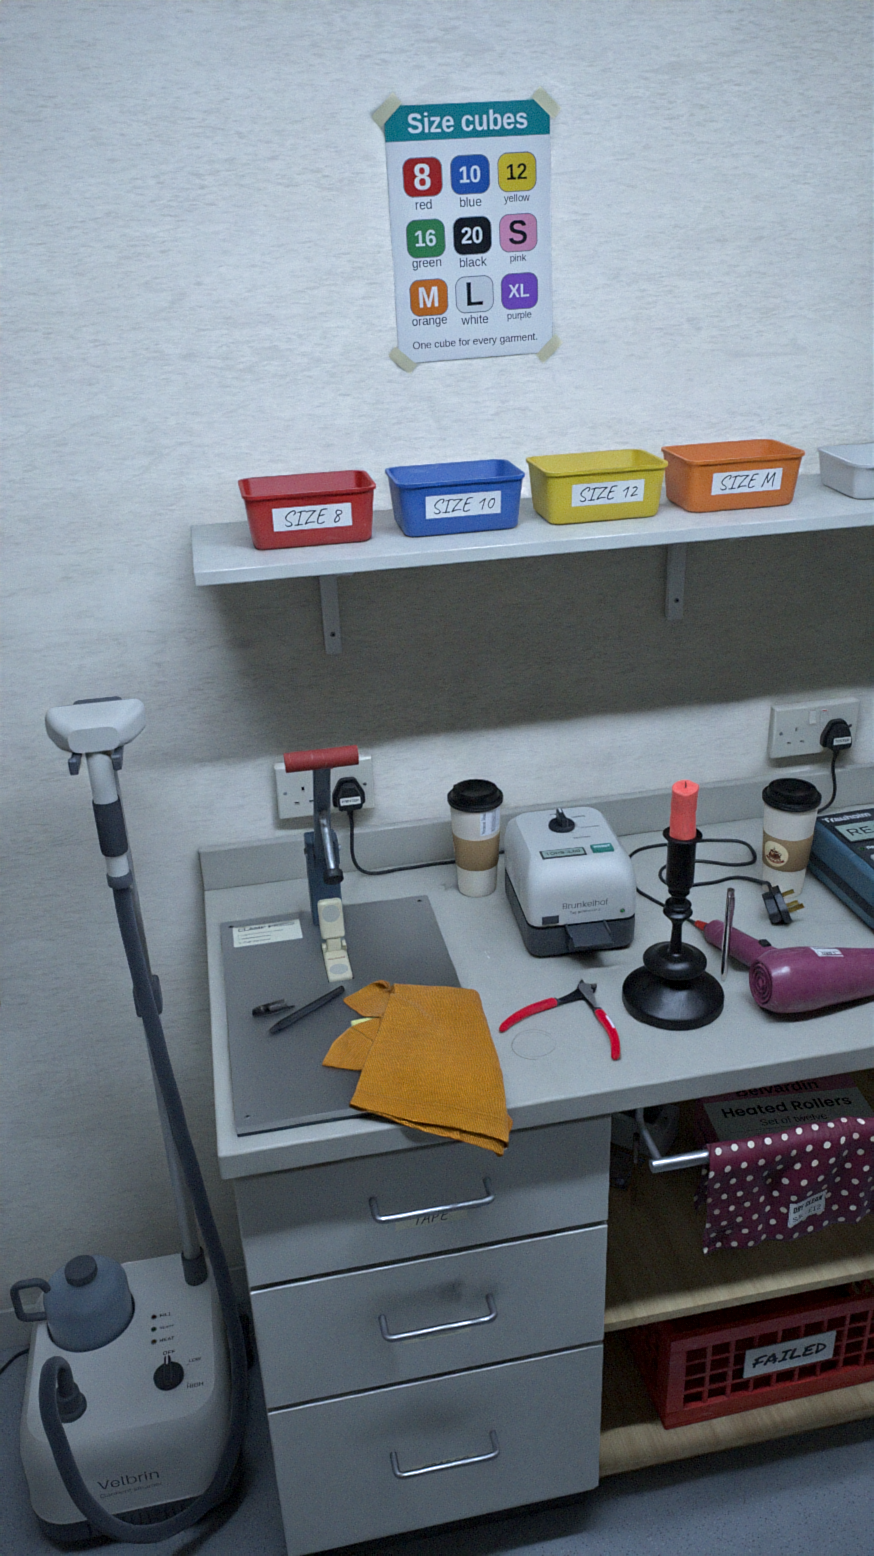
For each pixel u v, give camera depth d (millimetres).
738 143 1555
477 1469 1686
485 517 1514
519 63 1465
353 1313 1505
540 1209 1494
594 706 1863
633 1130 1962
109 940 1865
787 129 1560
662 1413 1869
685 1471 1916
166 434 1565
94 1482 1767
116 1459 1758
